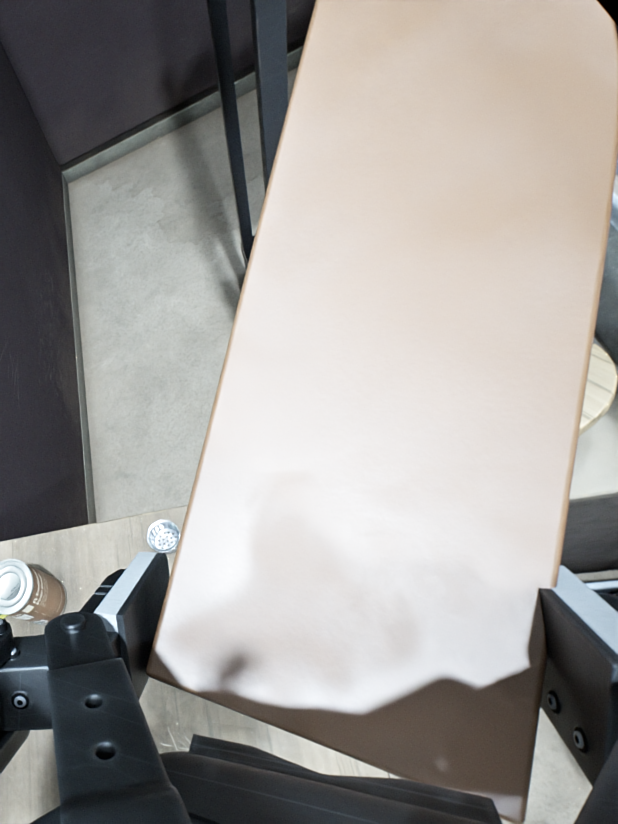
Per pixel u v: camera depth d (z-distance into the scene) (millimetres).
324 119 122
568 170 99
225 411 114
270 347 114
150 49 2093
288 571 101
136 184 2367
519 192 101
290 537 102
